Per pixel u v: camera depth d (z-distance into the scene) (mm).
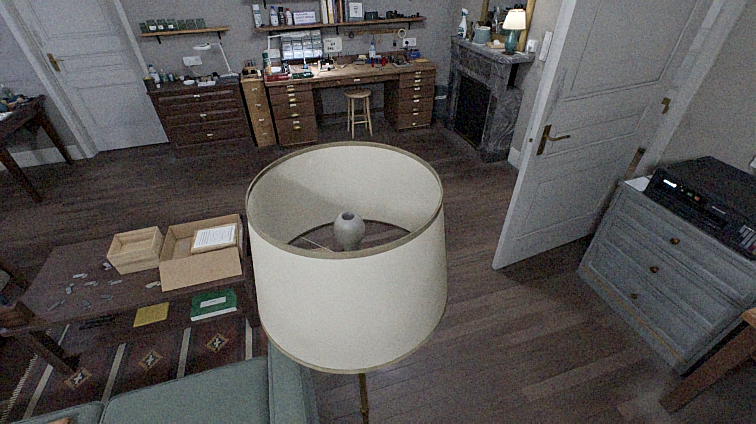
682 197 1609
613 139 2003
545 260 2416
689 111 1885
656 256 1758
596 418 1593
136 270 1782
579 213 2383
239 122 3668
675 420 1577
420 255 457
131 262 1740
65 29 3153
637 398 1661
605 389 1699
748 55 1598
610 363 1806
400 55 4091
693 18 1669
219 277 1734
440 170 3427
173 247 1914
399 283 452
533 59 2927
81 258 1870
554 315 2051
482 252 2490
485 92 3388
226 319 2059
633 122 1992
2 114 2814
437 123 4359
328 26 3706
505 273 2326
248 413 1244
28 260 2488
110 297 1645
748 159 1675
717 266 1490
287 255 421
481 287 2232
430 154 3698
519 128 3301
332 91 4149
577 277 2286
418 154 3702
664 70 1823
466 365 1813
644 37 1617
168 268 1696
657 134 2062
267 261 454
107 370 1809
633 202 1823
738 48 1629
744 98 1644
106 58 3380
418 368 1804
